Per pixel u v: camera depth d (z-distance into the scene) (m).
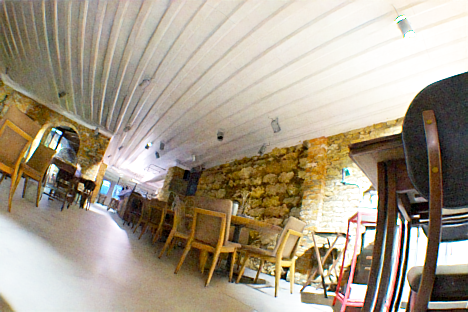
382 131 2.562
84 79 3.726
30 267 0.597
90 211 5.124
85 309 0.560
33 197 2.074
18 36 2.303
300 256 2.837
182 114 4.365
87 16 2.117
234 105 3.654
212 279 2.038
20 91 4.526
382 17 1.369
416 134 0.318
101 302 0.689
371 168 0.561
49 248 0.975
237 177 5.277
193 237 2.014
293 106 3.215
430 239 0.221
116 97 4.216
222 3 1.859
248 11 1.876
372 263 0.411
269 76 2.761
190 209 6.616
